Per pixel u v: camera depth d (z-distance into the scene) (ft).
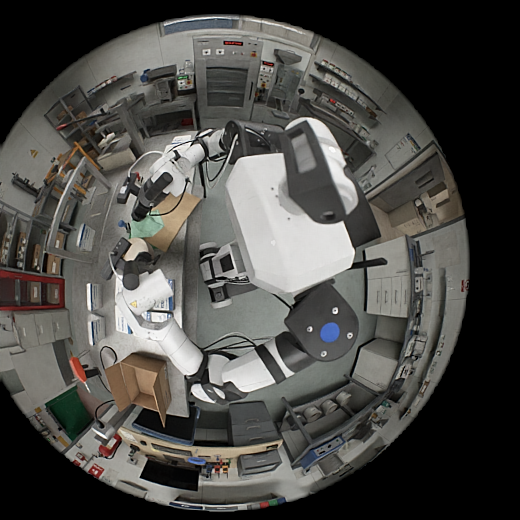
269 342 0.768
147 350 1.663
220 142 1.040
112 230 1.925
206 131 1.209
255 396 3.918
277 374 0.584
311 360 0.540
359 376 3.105
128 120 1.276
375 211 5.426
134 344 1.667
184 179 1.143
